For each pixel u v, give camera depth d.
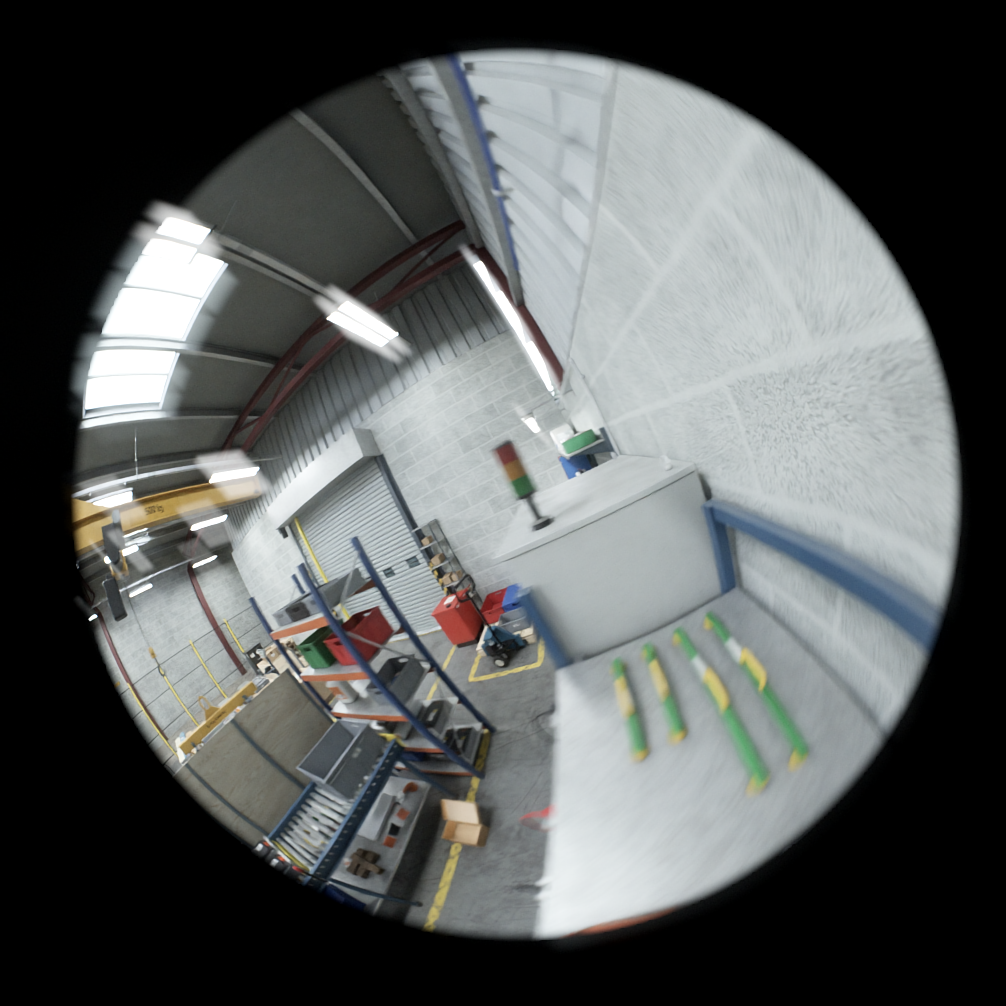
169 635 2.832
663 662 0.538
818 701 0.163
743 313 0.262
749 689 0.316
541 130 0.300
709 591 0.703
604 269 0.575
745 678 0.346
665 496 0.678
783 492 0.352
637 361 0.754
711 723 0.307
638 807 0.215
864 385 0.105
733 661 0.407
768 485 0.395
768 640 0.382
